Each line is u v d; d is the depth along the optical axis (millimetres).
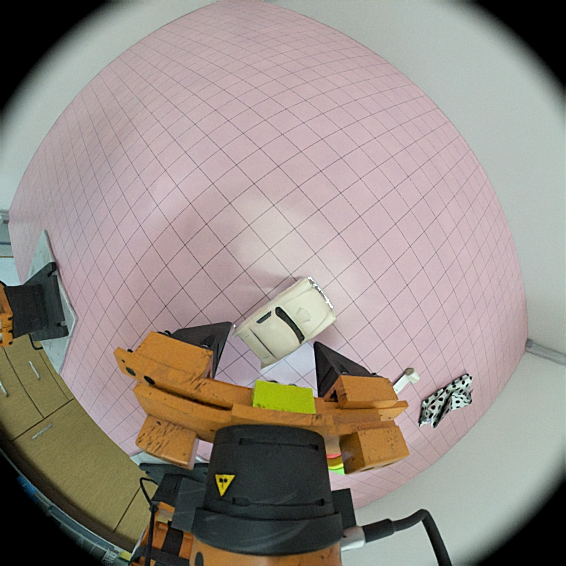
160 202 165
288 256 179
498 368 223
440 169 179
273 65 152
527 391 168
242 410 62
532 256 166
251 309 181
